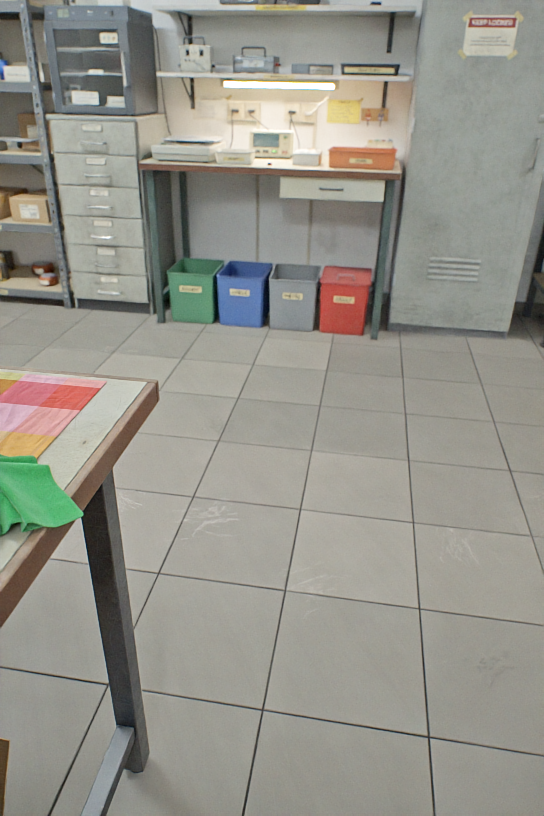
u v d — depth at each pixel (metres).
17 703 1.250
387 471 2.018
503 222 2.792
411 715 1.242
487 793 1.108
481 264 2.897
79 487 0.616
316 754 1.167
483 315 3.012
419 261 2.938
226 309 3.133
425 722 1.229
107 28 2.692
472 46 2.489
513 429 2.278
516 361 2.837
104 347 2.898
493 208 2.770
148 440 2.164
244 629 1.428
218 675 1.317
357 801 1.092
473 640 1.412
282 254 3.495
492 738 1.201
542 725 1.227
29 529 0.552
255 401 2.439
